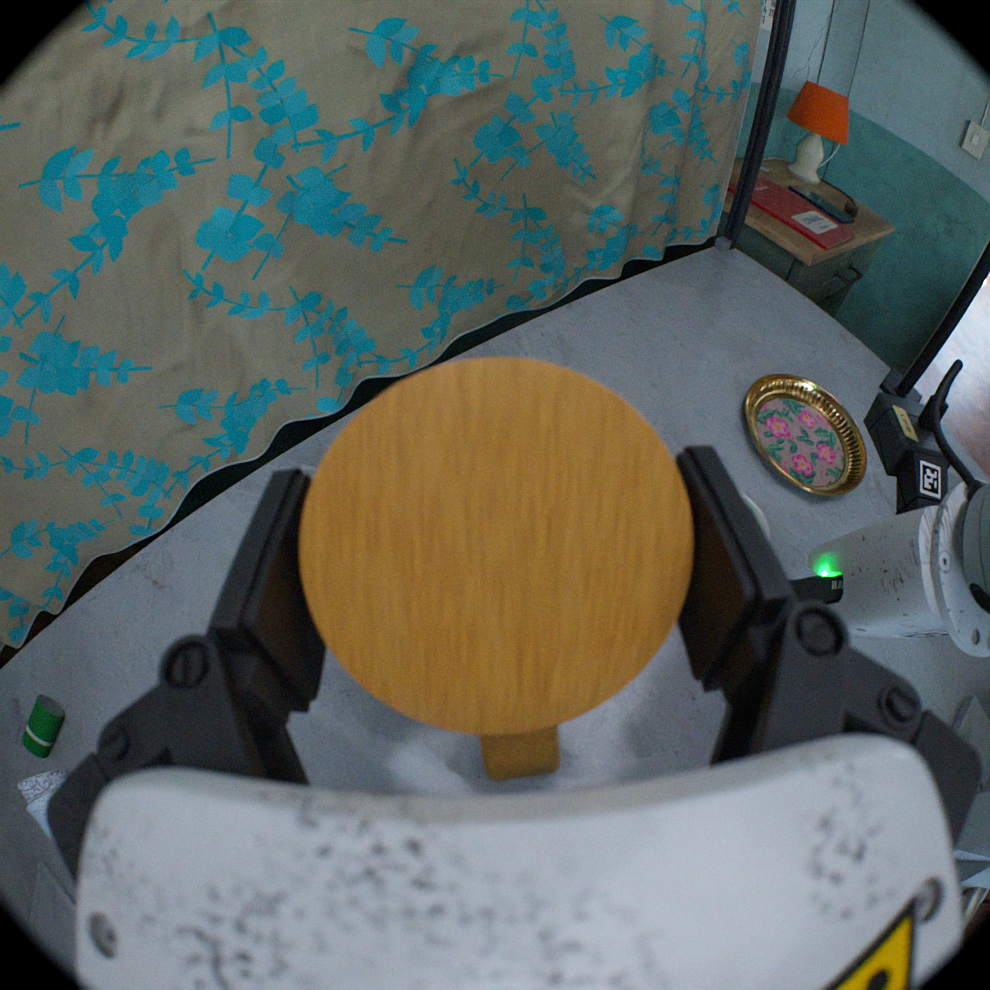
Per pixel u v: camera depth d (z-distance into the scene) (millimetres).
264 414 405
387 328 409
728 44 314
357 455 77
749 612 65
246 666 65
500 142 324
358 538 79
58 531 308
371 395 846
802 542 362
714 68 346
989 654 103
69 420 247
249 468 784
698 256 584
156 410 320
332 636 82
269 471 410
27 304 175
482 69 255
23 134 96
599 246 501
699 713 298
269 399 402
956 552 118
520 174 362
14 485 241
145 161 179
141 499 344
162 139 176
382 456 77
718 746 69
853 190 1022
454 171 328
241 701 62
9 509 250
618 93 329
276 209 263
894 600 137
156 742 53
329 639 82
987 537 97
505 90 282
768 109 385
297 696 79
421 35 212
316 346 373
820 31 537
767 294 544
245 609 65
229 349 333
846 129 629
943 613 115
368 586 81
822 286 754
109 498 317
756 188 707
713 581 76
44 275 175
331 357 397
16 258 149
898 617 135
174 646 61
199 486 733
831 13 477
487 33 228
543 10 223
